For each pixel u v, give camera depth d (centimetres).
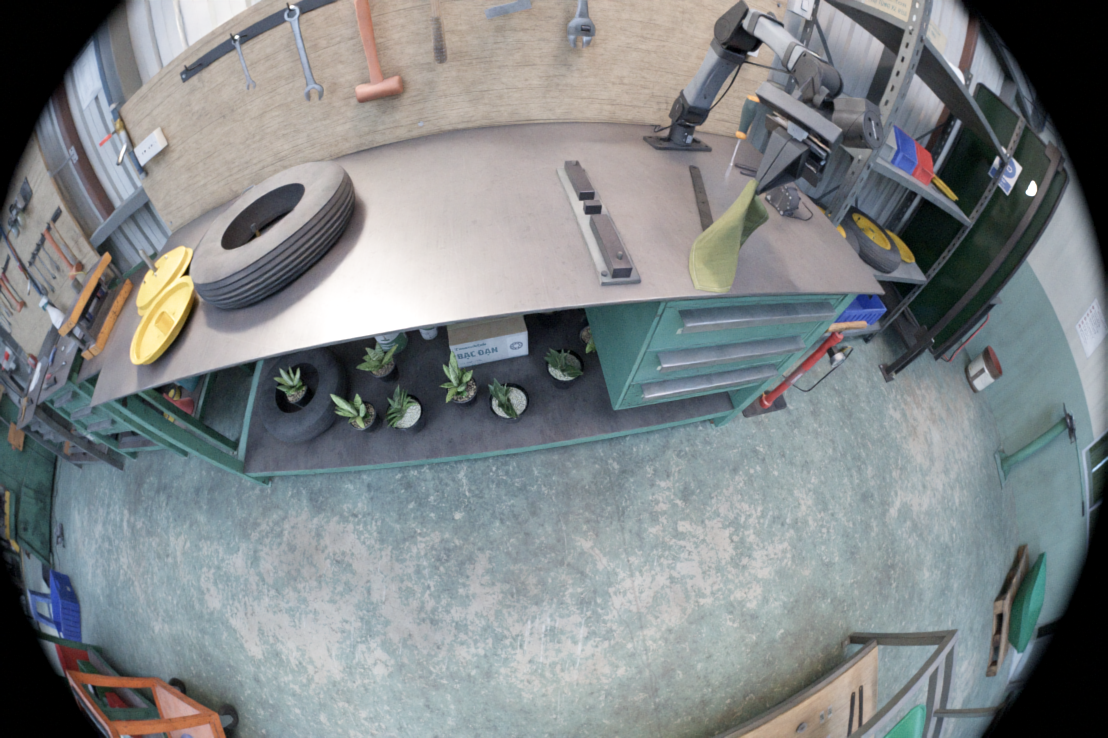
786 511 110.2
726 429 127.4
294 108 55.4
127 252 66.3
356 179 64.7
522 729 74.5
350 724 68.3
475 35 53.2
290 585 92.8
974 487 100.9
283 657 77.5
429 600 96.4
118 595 60.8
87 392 50.3
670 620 93.7
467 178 61.9
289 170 53.6
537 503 114.0
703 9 46.9
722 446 123.9
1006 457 97.3
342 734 65.0
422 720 73.7
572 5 48.5
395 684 79.9
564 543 107.5
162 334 43.7
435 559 103.4
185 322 45.1
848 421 128.4
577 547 106.9
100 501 85.2
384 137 72.3
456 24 49.6
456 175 62.7
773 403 131.9
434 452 104.2
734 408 112.8
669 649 88.5
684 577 100.9
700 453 122.7
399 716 73.4
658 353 68.0
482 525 109.8
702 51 58.7
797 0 35.0
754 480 116.9
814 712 54.6
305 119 59.4
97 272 41.9
